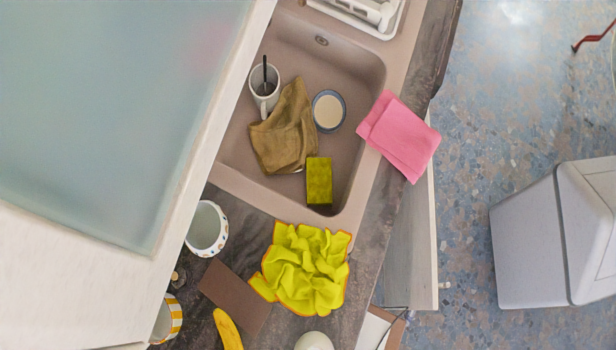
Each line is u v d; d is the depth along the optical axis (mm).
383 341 1020
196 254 959
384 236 1018
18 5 171
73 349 312
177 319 939
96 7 231
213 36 414
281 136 1200
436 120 2018
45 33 196
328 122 1206
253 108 1253
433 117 2021
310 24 1130
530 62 2077
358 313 985
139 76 305
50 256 243
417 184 1205
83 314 304
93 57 244
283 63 1278
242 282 993
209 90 450
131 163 334
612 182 1184
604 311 1828
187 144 438
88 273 296
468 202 1943
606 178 1205
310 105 1202
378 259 1008
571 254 1245
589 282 1169
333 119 1207
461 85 2052
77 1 213
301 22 1140
